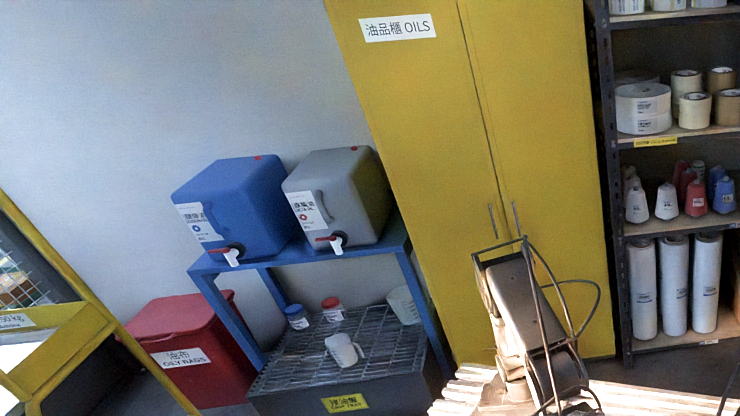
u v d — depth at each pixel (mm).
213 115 1947
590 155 1801
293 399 2090
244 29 1798
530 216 1910
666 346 2363
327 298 2358
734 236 2334
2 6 1664
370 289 2511
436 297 2065
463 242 1934
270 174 1956
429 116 1642
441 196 1811
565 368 588
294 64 1885
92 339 1546
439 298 2071
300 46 1854
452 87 1600
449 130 1678
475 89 1613
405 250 1983
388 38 1494
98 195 2060
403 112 1624
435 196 1808
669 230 1983
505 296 675
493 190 1825
